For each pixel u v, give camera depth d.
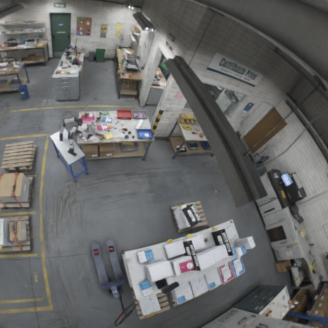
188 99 1.179
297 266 3.255
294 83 3.545
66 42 4.929
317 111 3.185
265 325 1.556
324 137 3.105
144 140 3.272
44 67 4.764
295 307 2.516
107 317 2.013
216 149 0.959
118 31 5.184
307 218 3.625
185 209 3.112
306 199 3.699
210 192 4.197
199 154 4.800
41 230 2.419
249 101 3.982
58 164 3.215
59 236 2.505
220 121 0.989
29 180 2.680
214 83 3.183
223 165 0.911
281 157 4.515
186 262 2.015
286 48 0.476
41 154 3.167
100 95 4.799
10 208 2.343
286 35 0.495
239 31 2.102
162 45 3.204
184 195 3.892
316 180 3.407
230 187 0.857
